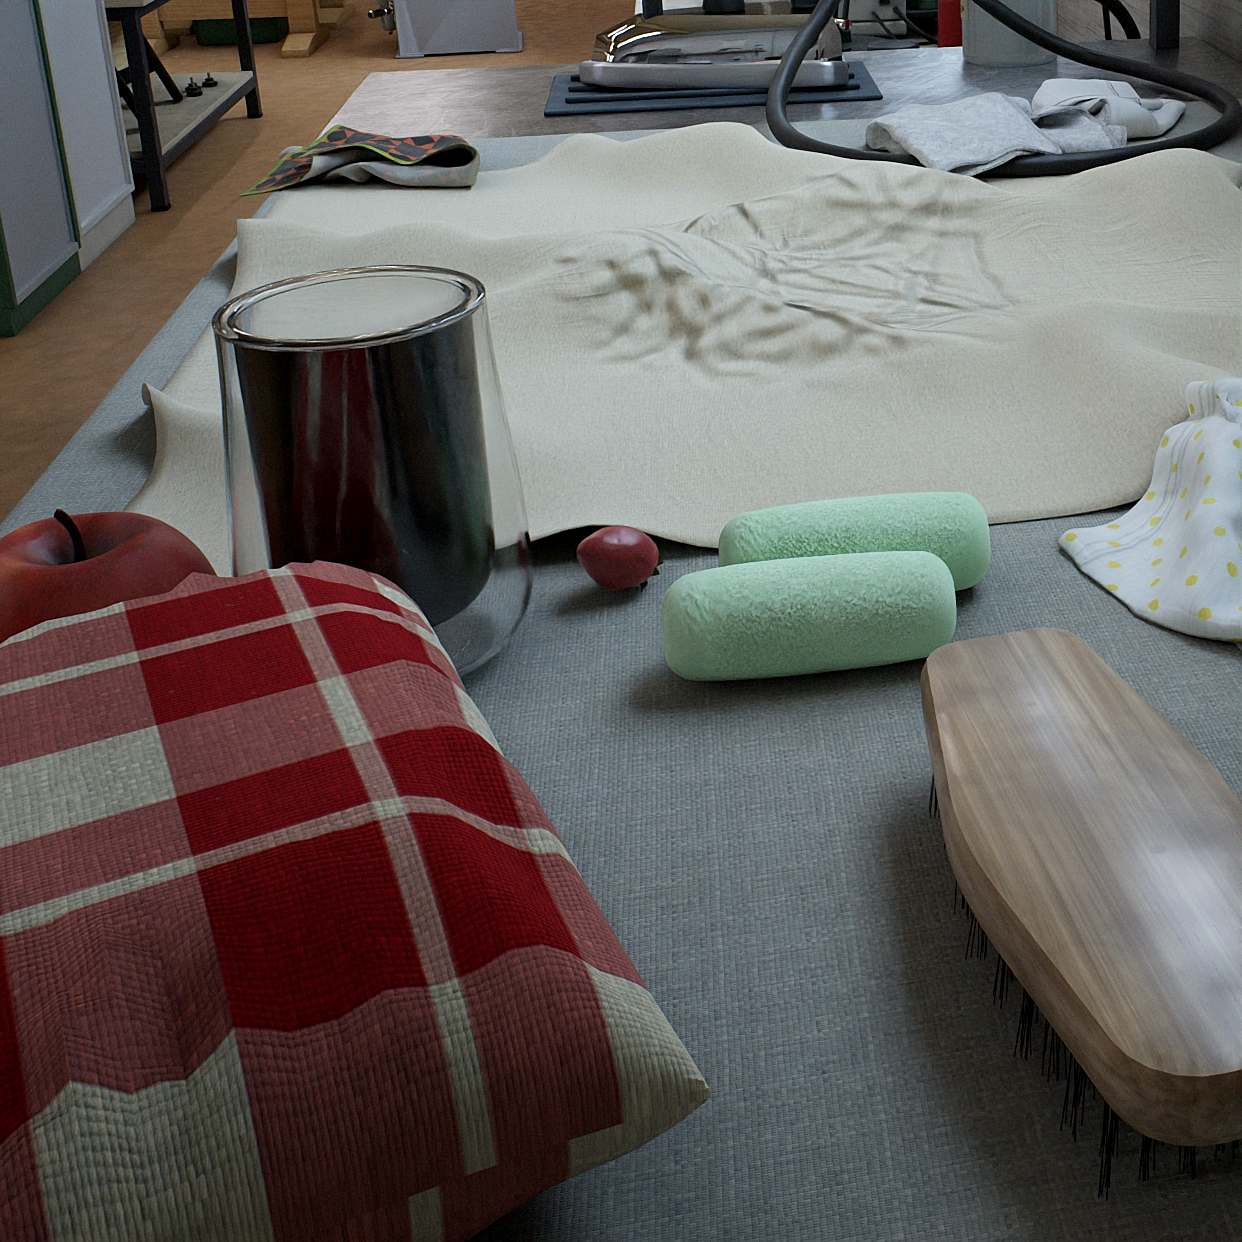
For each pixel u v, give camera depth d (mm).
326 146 1198
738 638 532
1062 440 722
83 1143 287
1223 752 513
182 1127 295
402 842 337
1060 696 463
